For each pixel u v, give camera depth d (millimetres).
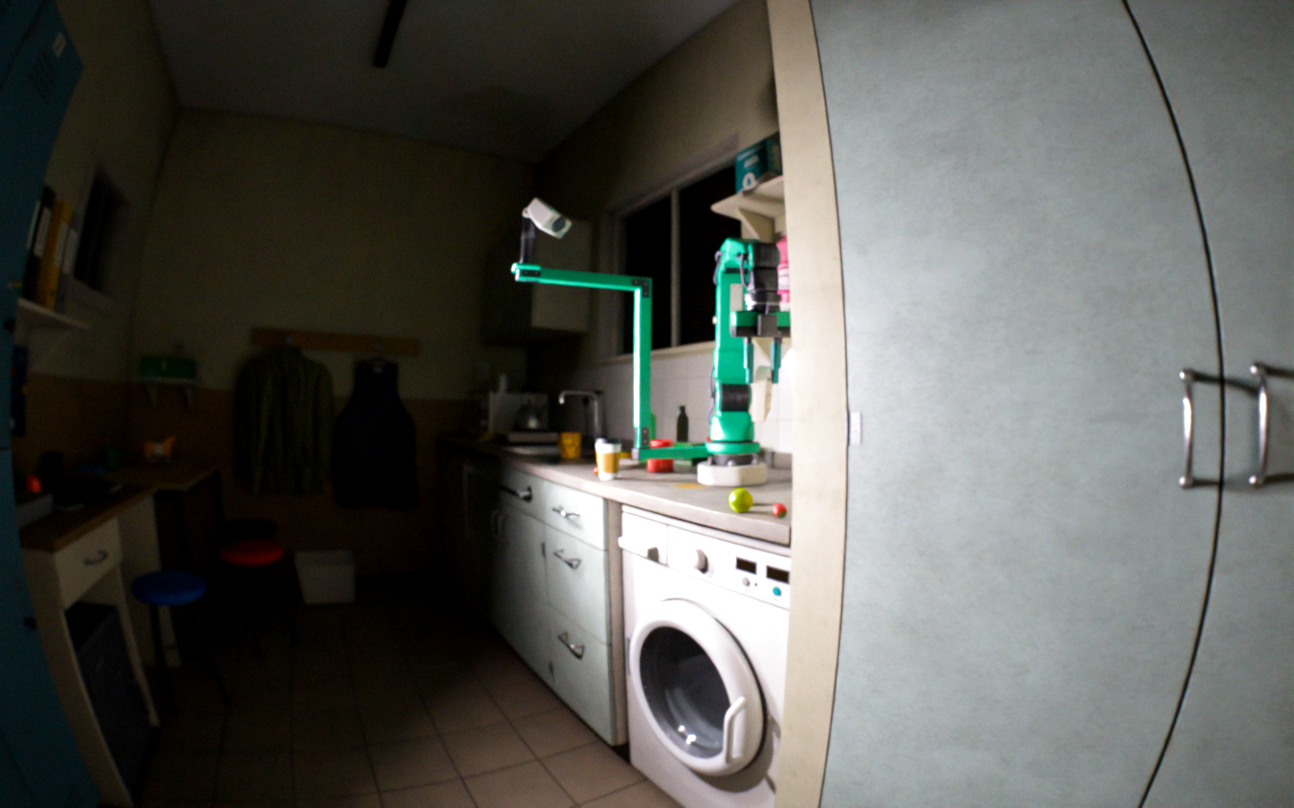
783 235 1457
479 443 2432
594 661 1277
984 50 540
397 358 2742
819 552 729
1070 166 465
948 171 598
